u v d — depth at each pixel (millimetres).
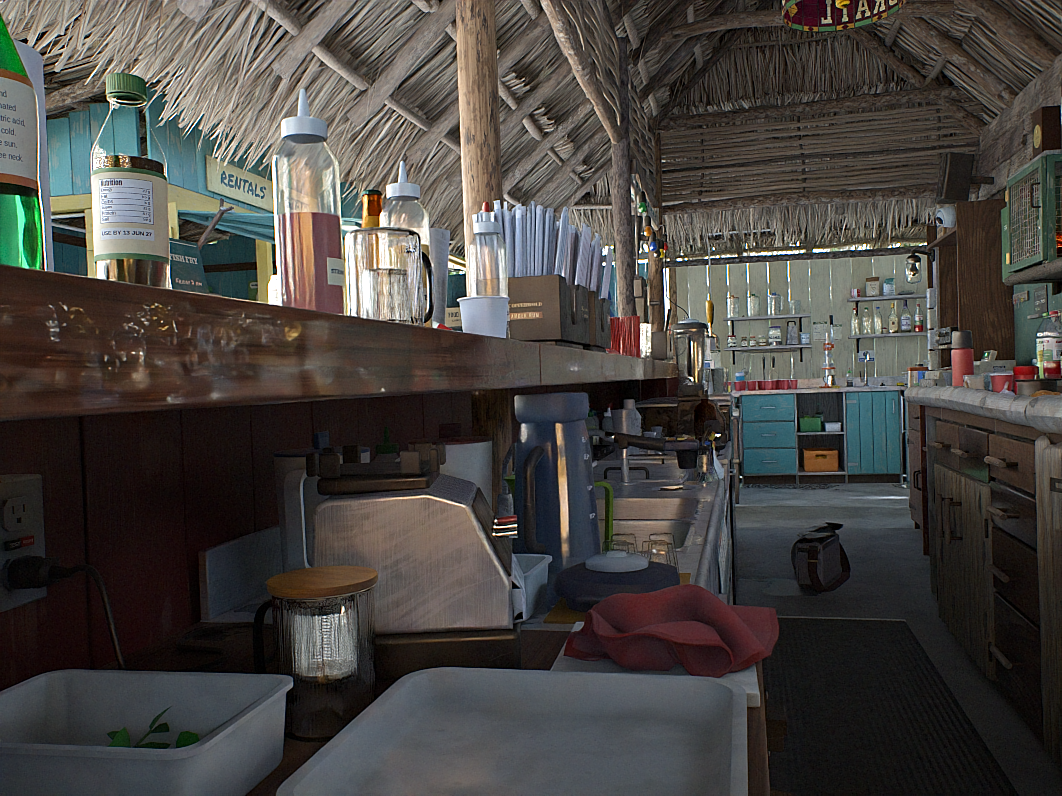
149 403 461
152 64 2815
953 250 5928
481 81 2073
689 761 693
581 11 3467
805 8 3439
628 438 2512
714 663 866
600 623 888
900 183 6114
